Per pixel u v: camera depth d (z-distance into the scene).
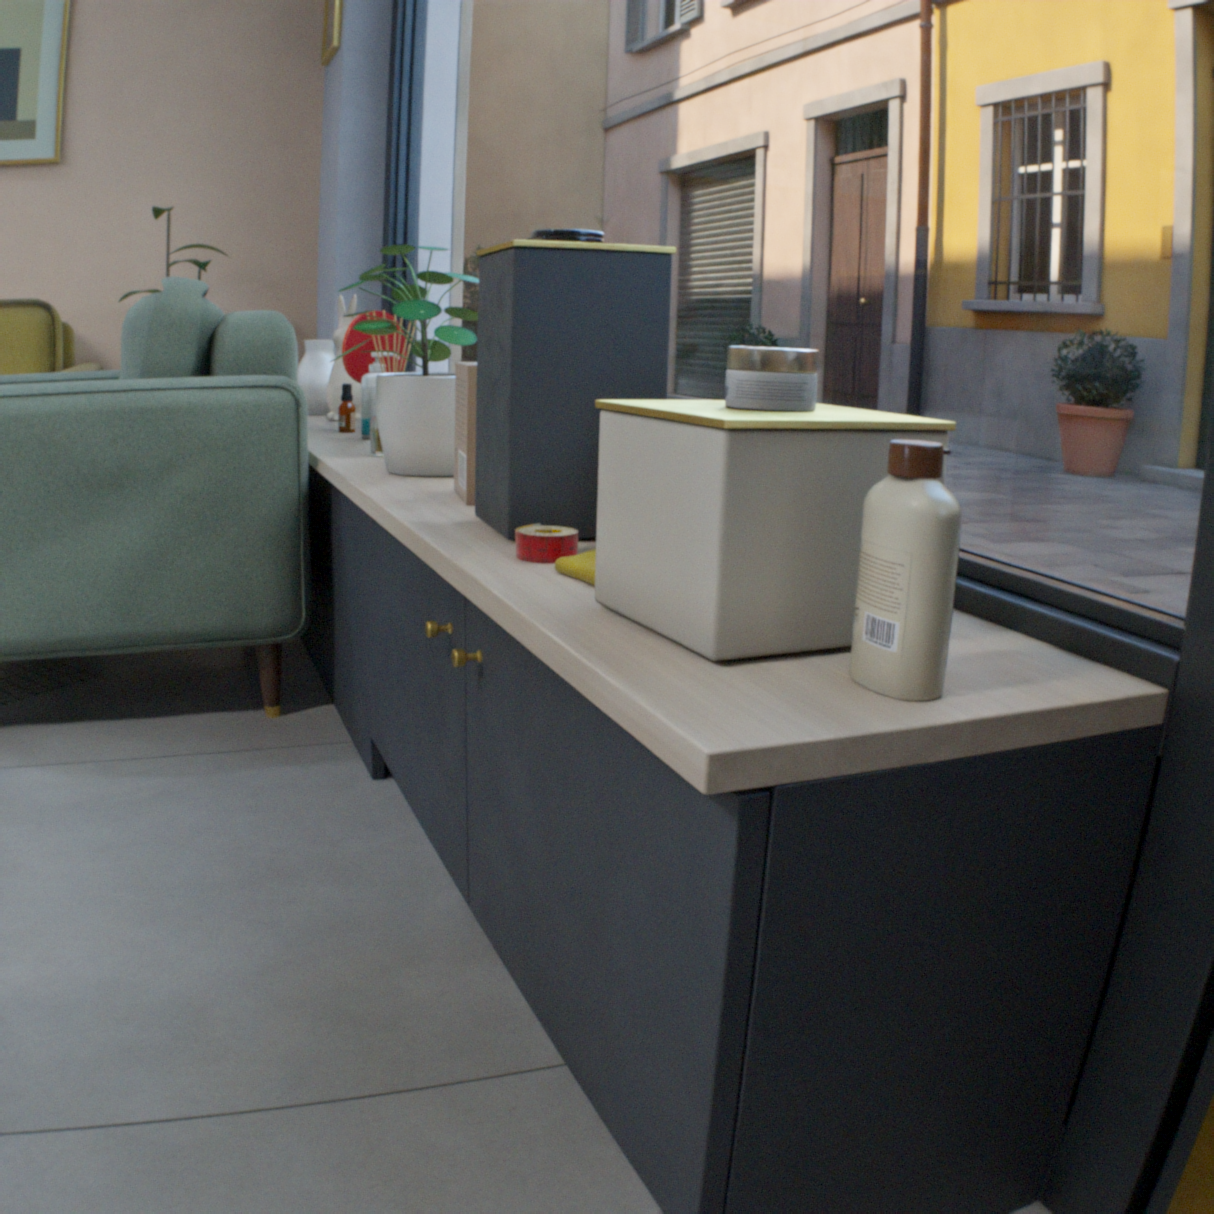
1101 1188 0.720
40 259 2.875
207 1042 0.983
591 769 0.775
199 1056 0.960
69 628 1.673
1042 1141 0.760
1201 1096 0.657
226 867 1.341
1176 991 0.666
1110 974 0.750
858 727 0.599
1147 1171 0.691
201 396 1.669
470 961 1.161
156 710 1.892
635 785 0.704
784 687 0.666
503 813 0.989
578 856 0.813
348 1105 0.910
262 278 3.115
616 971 0.758
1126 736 0.668
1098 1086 0.730
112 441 1.628
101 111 2.821
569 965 0.851
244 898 1.267
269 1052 0.977
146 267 2.990
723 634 0.696
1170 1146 0.680
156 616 1.723
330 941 1.185
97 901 1.229
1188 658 0.657
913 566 0.625
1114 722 0.660
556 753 0.842
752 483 0.678
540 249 1.014
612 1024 0.773
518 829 0.950
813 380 0.748
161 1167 0.804
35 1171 0.776
